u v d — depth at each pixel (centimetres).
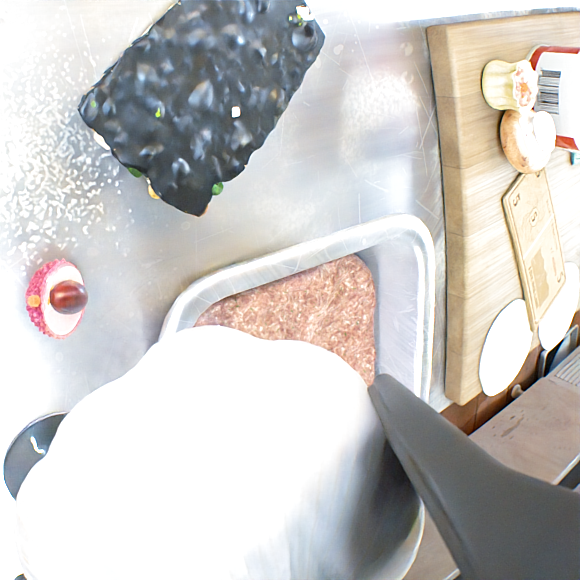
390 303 35.3
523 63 35.5
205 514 5.4
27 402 31.9
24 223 30.0
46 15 28.3
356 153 37.4
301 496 5.3
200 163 30.7
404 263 33.7
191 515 5.4
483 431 173.5
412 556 5.9
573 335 210.5
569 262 48.0
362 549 5.3
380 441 6.1
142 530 5.3
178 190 30.6
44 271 28.8
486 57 37.9
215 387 6.1
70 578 5.7
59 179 30.3
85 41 29.3
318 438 5.7
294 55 31.7
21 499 6.7
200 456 5.7
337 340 36.1
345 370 6.6
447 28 36.0
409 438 5.0
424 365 34.8
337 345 36.0
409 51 37.8
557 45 41.9
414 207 40.5
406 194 39.9
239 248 35.2
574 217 47.3
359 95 36.6
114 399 6.6
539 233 44.0
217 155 31.1
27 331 31.1
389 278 35.0
